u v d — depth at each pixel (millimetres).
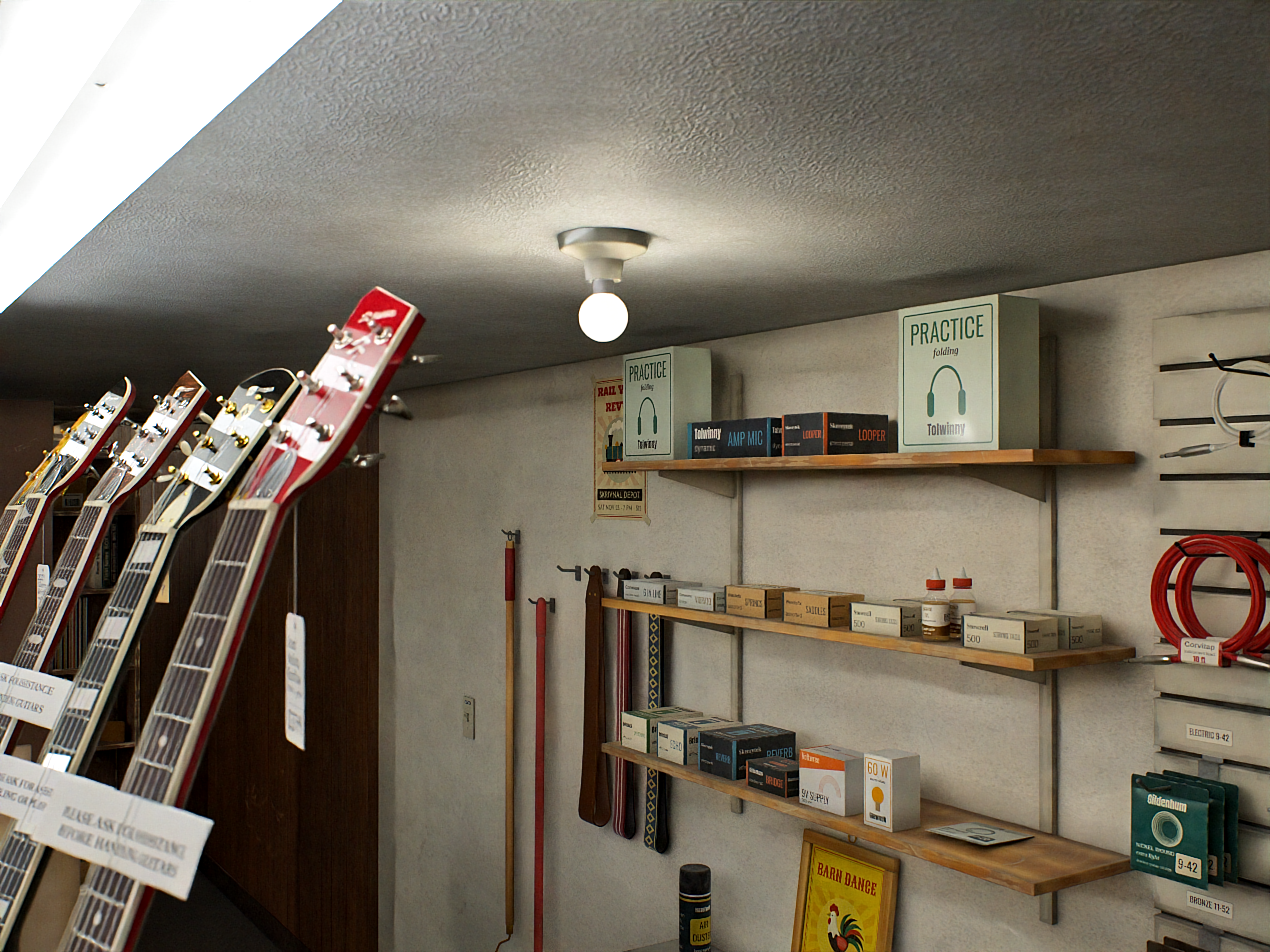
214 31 729
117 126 922
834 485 2367
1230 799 1657
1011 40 883
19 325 2446
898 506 2227
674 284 1948
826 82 974
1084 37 877
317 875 4768
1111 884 1860
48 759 992
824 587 2389
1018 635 1740
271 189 1326
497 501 3529
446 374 3513
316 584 4790
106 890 705
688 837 2756
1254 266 1679
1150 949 1719
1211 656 1593
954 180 1286
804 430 2116
